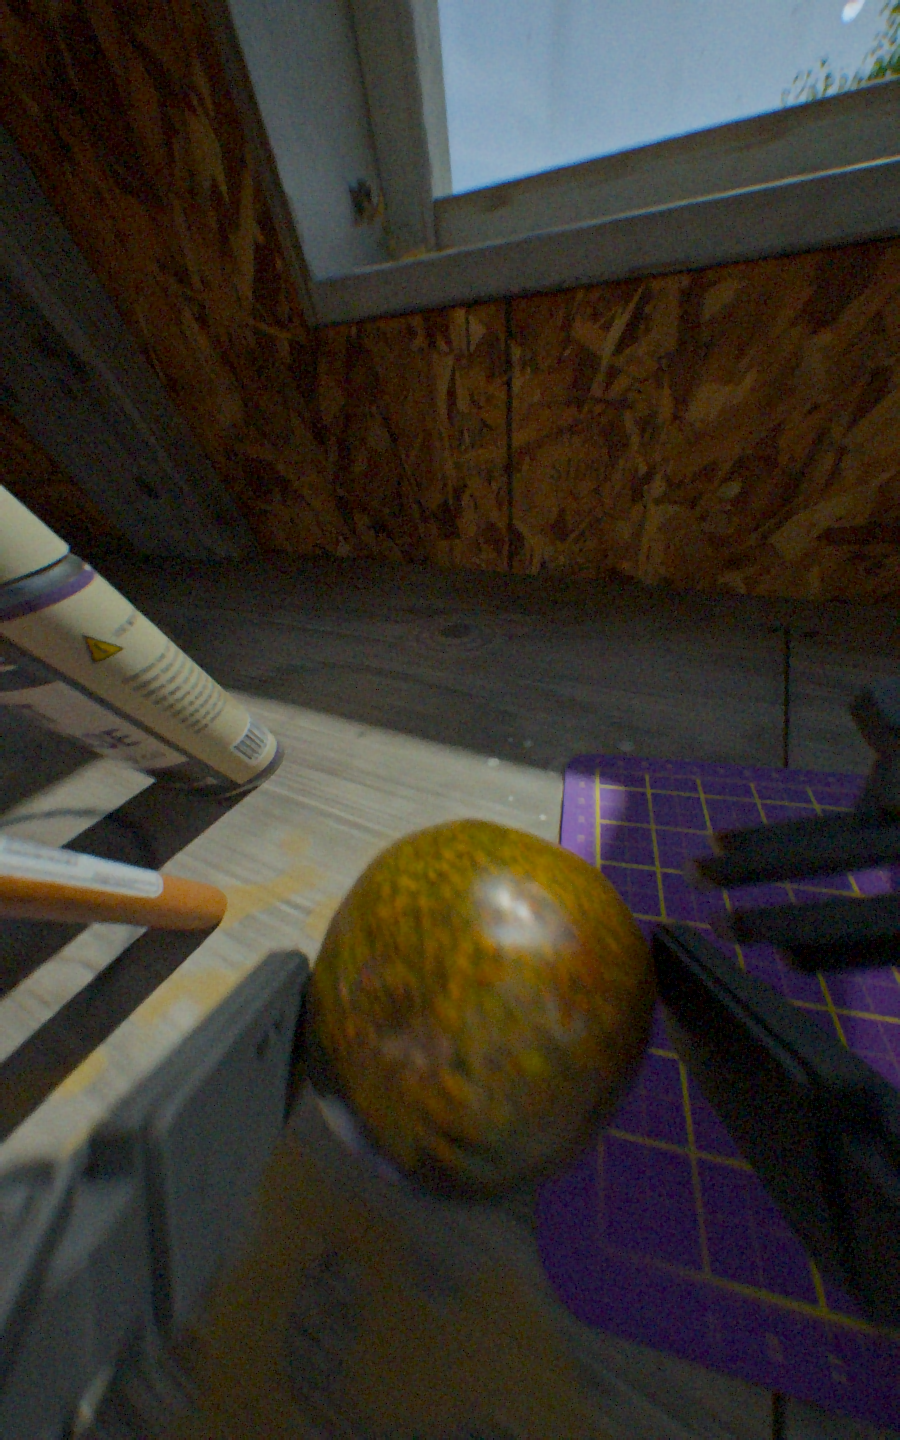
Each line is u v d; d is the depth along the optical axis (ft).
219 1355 0.312
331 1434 0.286
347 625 1.180
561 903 0.221
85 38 0.730
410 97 0.828
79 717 0.481
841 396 0.757
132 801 0.741
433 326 0.896
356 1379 0.300
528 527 1.224
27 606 0.381
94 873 0.393
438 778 0.723
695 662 0.914
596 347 0.826
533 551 1.289
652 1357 0.297
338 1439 0.284
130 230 0.956
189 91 0.738
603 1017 0.180
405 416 1.083
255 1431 0.289
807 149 0.720
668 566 1.164
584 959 0.193
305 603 1.315
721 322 0.735
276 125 0.744
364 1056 0.182
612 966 0.198
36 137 0.875
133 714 0.509
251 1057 0.192
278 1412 0.293
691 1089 0.394
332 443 1.230
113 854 0.659
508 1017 0.171
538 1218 0.343
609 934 0.214
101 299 1.091
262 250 0.895
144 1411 0.298
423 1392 0.295
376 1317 0.319
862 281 0.643
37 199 0.945
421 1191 0.166
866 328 0.680
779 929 0.218
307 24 0.728
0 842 0.332
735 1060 0.177
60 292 1.026
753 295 0.695
